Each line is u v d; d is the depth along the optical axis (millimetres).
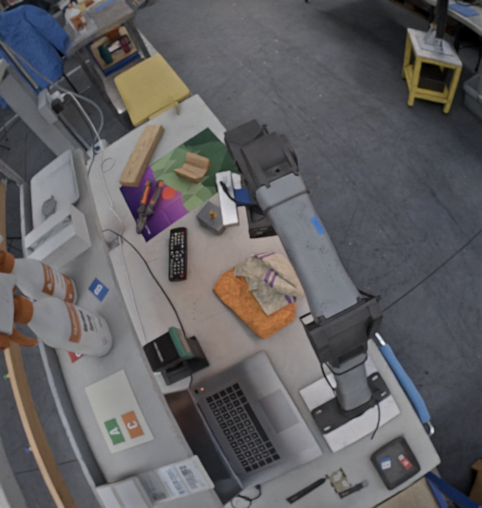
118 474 373
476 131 1685
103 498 300
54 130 1044
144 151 1093
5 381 1720
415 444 586
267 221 576
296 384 726
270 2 2833
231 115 2145
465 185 1568
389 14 2406
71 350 387
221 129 1096
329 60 2207
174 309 867
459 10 1217
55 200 613
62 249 509
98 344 424
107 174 1140
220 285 854
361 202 1682
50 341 347
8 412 1618
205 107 1164
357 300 347
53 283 449
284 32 2491
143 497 321
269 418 693
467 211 1508
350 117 1929
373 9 2481
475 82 1652
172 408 654
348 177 1759
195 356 723
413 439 593
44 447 530
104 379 440
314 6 2646
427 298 1400
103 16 1643
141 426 400
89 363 456
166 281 910
